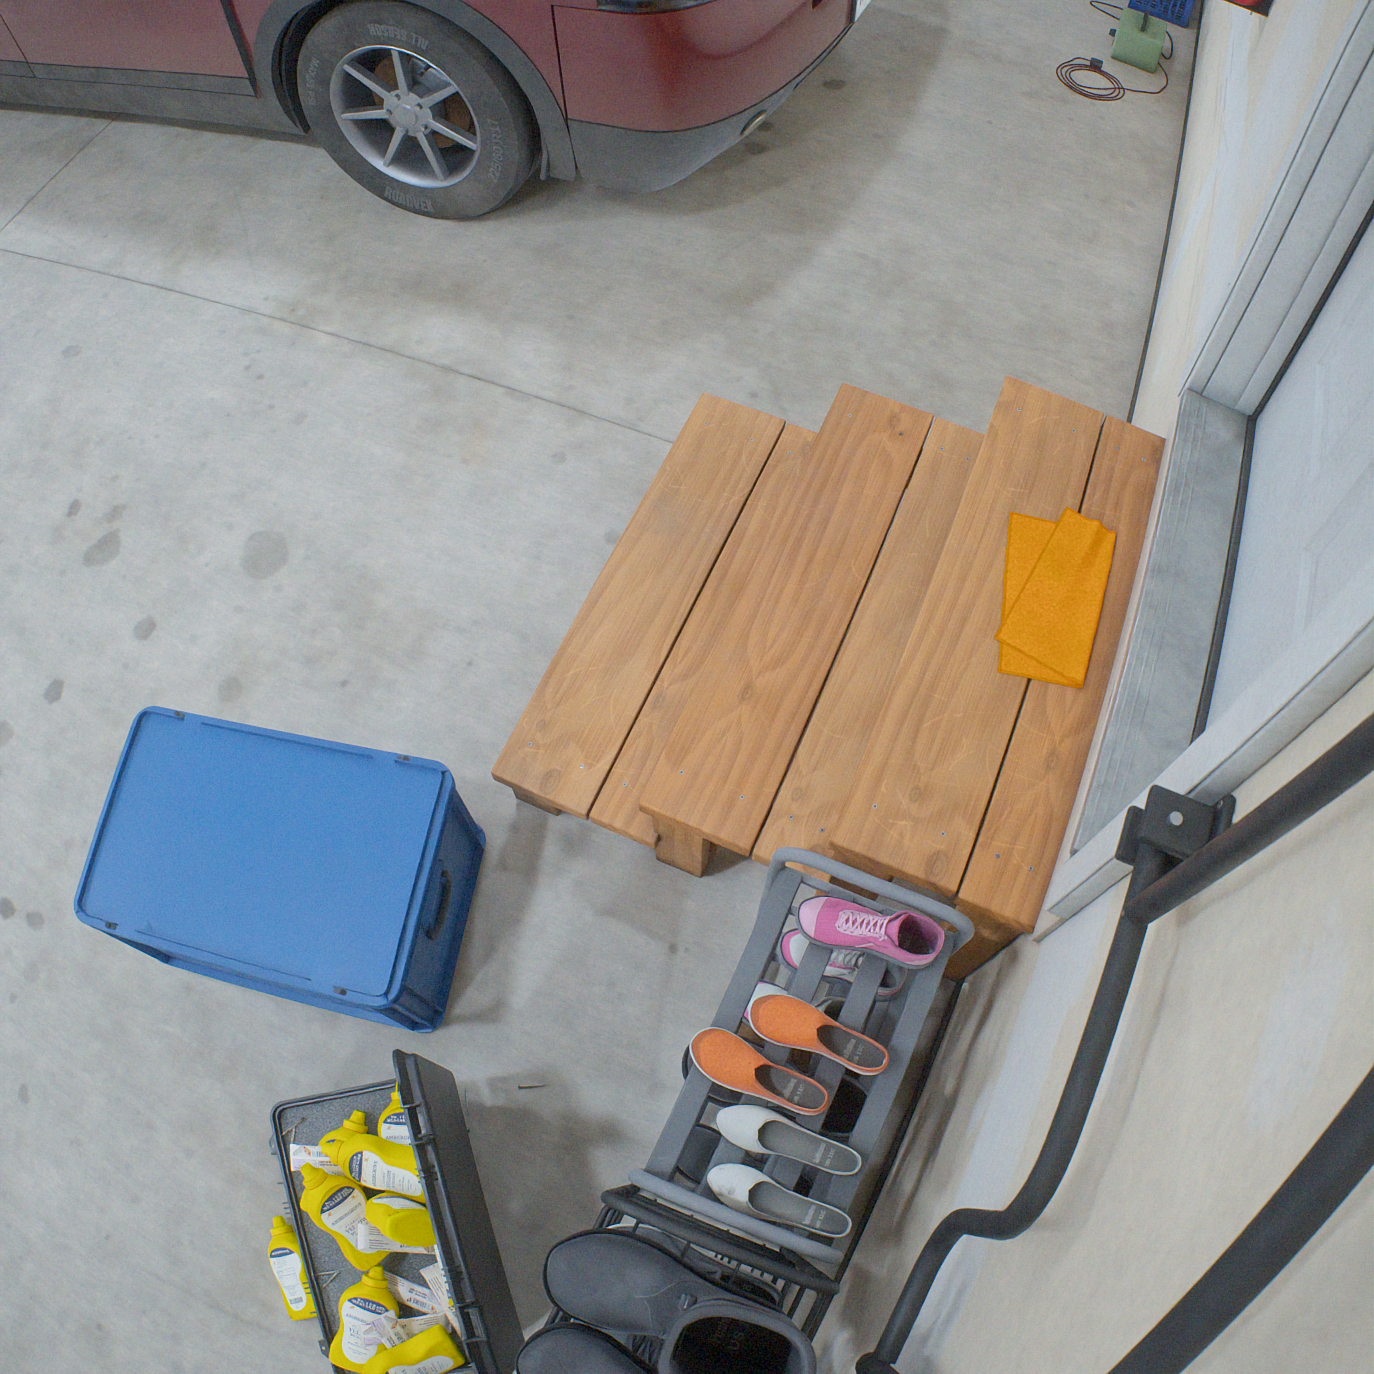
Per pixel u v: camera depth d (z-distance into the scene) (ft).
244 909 5.180
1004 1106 3.764
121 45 7.869
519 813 6.498
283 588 7.211
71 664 6.979
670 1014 5.966
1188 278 6.726
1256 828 1.988
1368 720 1.588
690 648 6.351
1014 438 5.622
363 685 6.881
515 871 6.341
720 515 6.751
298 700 6.839
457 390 7.945
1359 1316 1.139
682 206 8.842
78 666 6.971
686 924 6.194
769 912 4.370
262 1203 5.448
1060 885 3.989
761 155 9.170
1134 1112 2.454
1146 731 4.263
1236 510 4.736
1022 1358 2.273
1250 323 4.531
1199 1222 1.787
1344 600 2.093
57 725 6.772
